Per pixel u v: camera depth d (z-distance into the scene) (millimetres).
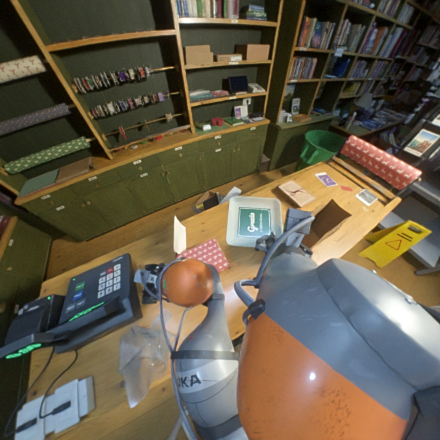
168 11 852
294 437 63
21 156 1058
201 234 784
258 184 2334
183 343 289
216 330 299
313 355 79
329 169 1107
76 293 547
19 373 860
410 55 2132
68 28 747
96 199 1414
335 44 1427
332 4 1198
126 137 1426
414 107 3075
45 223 1572
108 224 1701
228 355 265
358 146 939
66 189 1185
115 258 671
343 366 70
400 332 65
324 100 2266
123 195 1550
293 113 2117
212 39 1156
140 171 1454
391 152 1488
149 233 1842
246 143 1870
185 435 818
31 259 1350
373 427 58
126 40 926
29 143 1035
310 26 1212
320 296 101
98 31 824
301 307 103
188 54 1034
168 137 1514
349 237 745
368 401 62
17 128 854
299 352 84
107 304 446
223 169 2027
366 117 2436
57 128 1077
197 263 367
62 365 441
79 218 1451
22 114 902
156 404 917
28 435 303
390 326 68
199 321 547
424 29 1800
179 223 759
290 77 1519
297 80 1559
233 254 715
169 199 1939
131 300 526
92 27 797
